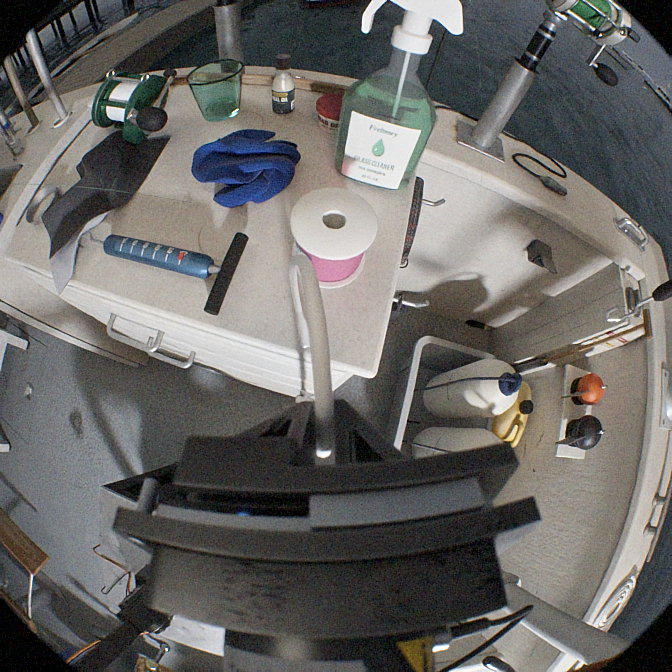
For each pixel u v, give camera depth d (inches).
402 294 17.50
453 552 2.02
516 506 2.13
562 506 25.61
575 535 21.19
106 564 16.15
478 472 2.51
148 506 2.47
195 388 42.71
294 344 12.15
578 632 8.10
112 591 15.19
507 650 17.69
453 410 33.64
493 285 36.26
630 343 23.09
